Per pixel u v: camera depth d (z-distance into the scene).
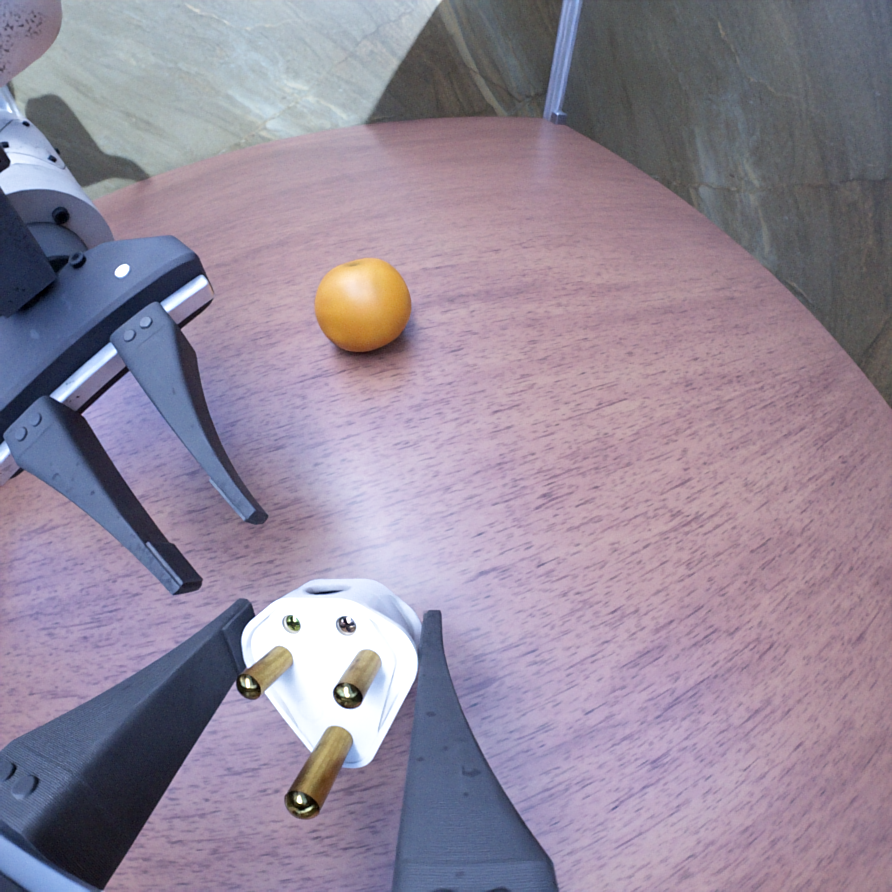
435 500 0.223
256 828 0.122
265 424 0.245
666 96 0.431
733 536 0.215
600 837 0.127
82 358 0.090
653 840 0.123
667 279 0.360
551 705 0.165
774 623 0.183
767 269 0.410
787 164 0.318
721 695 0.163
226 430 0.241
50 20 0.061
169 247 0.101
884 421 0.280
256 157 0.525
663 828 0.126
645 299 0.336
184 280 0.108
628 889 0.109
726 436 0.256
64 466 0.077
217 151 0.544
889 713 0.139
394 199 0.417
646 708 0.162
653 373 0.285
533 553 0.209
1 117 0.081
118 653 0.159
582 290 0.334
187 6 0.317
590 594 0.197
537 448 0.244
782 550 0.209
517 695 0.168
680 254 0.395
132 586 0.180
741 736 0.149
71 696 0.139
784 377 0.298
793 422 0.269
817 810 0.116
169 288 0.105
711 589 0.197
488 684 0.171
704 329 0.321
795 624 0.181
